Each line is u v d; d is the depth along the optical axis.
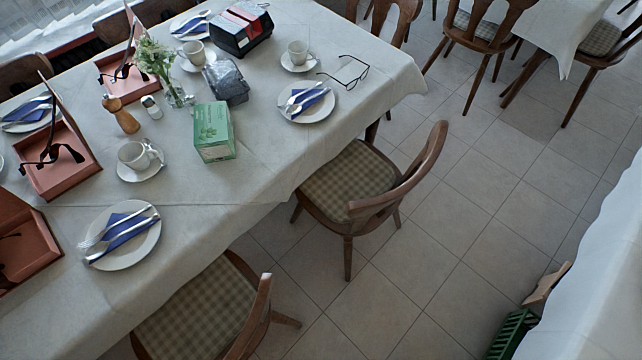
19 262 0.823
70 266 0.827
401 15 1.447
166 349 0.965
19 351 0.727
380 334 1.411
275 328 1.424
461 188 1.789
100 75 1.102
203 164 0.987
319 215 1.217
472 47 1.744
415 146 1.940
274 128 1.060
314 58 1.203
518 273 1.546
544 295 1.287
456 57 2.358
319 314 1.454
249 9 1.216
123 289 0.797
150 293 0.843
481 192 1.776
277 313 1.203
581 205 1.733
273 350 1.379
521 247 1.613
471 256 1.590
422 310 1.461
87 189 0.943
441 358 1.363
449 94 2.164
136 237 0.858
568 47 1.512
